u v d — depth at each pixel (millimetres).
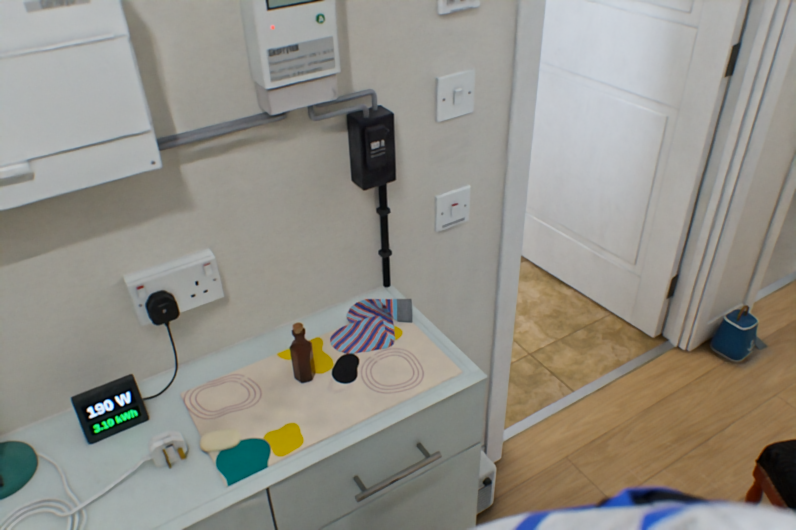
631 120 2198
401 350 1255
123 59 843
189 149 1055
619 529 400
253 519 1049
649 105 2126
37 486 1035
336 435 1100
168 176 1058
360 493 1106
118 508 999
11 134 817
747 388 2258
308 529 1140
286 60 1006
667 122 2095
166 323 1128
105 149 889
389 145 1199
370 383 1188
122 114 875
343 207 1273
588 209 2498
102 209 1027
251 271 1232
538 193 2689
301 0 973
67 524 979
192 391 1185
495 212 1510
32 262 1009
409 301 1376
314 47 1020
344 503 1159
